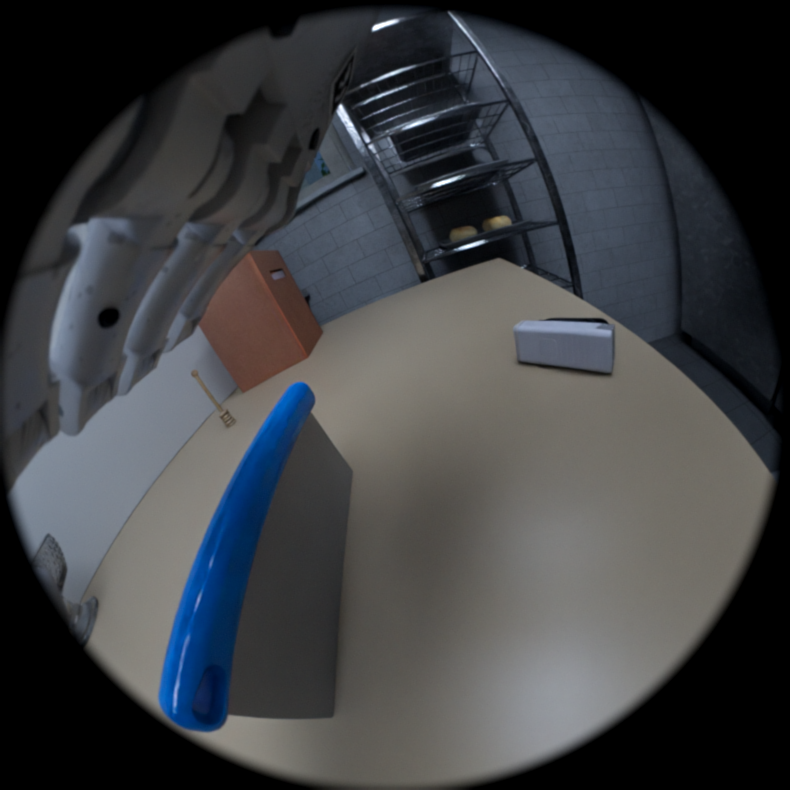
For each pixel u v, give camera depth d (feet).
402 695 0.194
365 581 0.362
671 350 3.130
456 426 0.577
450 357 0.850
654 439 0.307
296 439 0.395
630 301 3.309
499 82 1.135
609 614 0.174
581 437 0.398
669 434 0.293
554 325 0.537
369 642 0.272
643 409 0.360
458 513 0.402
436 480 0.480
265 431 0.343
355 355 1.277
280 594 0.247
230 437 1.148
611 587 0.198
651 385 0.384
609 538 0.248
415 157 2.576
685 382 0.332
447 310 1.269
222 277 0.192
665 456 0.274
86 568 0.586
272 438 0.336
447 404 0.655
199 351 1.764
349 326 1.908
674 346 3.142
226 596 0.165
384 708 0.182
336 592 0.346
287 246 3.794
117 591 0.482
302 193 3.558
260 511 0.258
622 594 0.183
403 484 0.506
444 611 0.279
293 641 0.220
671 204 2.040
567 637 0.181
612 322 0.607
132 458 1.099
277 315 1.516
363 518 0.474
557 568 0.259
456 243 2.293
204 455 1.125
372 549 0.409
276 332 1.569
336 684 0.224
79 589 0.486
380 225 3.480
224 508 0.230
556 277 2.557
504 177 2.423
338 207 3.367
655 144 1.510
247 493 0.254
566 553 0.268
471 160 2.700
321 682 0.209
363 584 0.358
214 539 0.196
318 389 1.120
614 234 2.780
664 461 0.270
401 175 2.989
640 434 0.331
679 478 0.235
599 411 0.417
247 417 1.265
